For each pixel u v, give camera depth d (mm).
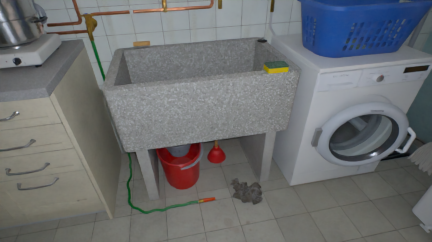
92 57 1428
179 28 1426
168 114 1113
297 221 1398
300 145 1374
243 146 1903
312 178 1586
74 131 1068
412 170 1694
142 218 1436
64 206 1301
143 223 1409
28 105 945
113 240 1330
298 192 1563
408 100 1323
